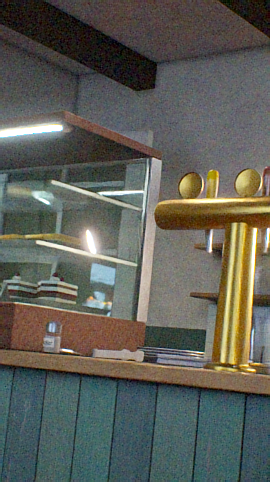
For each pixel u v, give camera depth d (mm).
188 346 4713
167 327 4818
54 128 2375
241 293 1932
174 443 1741
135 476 1784
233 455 1656
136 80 5051
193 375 1682
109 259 2483
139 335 2575
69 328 2328
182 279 4814
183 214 2050
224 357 1912
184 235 4856
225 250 1966
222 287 1951
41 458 1947
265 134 4646
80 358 1863
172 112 5057
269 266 4495
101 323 2435
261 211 1922
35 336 2225
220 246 4401
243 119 4748
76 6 4452
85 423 1888
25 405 2004
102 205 2616
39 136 2357
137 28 4670
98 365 1829
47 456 1937
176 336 4771
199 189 2102
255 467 1623
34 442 1968
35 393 1991
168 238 4920
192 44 4827
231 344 1914
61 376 1952
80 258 2594
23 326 2190
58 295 2383
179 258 4850
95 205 2628
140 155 2628
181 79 5058
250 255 1953
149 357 2360
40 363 1930
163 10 4397
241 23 4468
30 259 2764
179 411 1746
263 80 4712
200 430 1709
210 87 4921
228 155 4768
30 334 2210
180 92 5046
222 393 1693
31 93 5222
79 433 1893
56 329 2043
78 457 1883
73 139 2510
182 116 5008
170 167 4998
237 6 3881
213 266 4704
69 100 5494
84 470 1867
